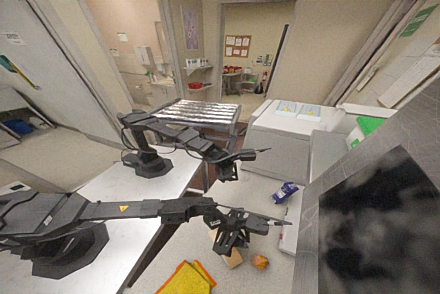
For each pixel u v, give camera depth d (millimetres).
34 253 371
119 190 712
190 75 2346
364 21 1560
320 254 116
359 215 97
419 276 56
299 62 2027
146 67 2970
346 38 1699
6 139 2133
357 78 1843
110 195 687
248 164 740
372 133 127
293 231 506
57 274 443
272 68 4670
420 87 579
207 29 2136
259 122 559
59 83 1459
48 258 422
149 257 1124
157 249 1170
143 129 482
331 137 408
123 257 490
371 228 85
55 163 1943
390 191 84
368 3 1468
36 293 414
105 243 517
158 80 2948
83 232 495
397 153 92
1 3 980
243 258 466
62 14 994
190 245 492
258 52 4496
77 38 1103
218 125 1649
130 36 2651
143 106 3805
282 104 747
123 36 2698
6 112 2306
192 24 1942
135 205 301
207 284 398
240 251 482
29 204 255
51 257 424
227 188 695
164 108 1872
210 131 2814
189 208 290
